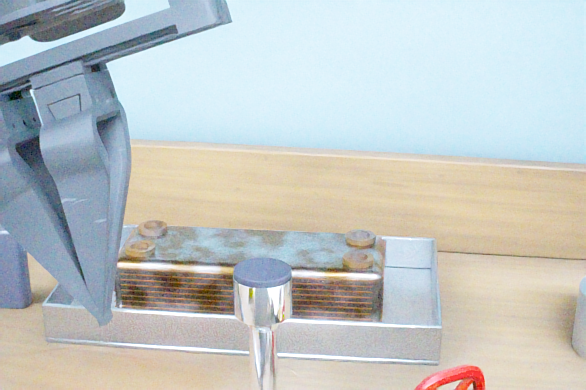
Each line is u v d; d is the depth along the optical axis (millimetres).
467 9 781
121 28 331
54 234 346
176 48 830
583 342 663
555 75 788
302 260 701
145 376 645
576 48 778
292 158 826
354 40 804
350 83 817
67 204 342
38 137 374
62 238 349
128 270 700
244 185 841
